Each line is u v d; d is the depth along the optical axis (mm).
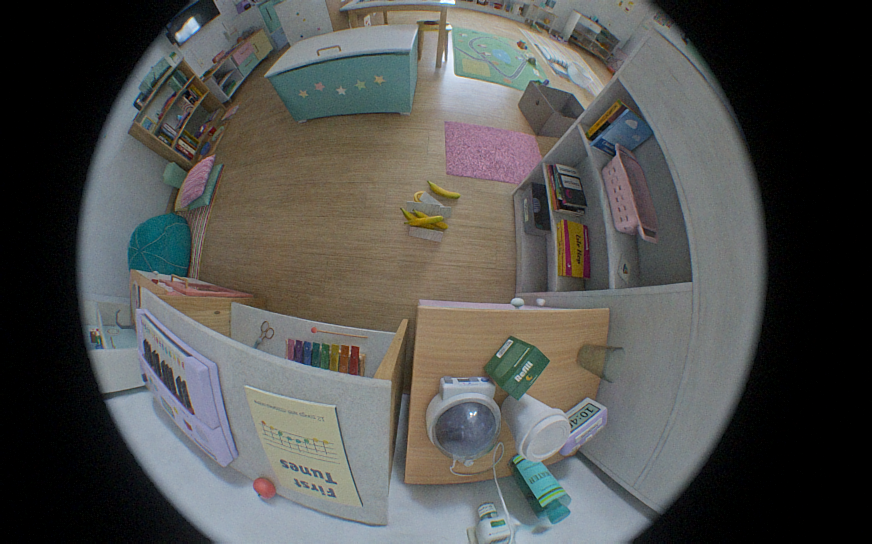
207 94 761
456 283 892
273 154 979
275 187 943
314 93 791
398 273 891
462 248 916
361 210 930
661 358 165
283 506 126
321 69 641
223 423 151
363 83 772
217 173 909
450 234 924
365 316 859
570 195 562
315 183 949
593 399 298
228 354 187
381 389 192
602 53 1435
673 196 213
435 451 282
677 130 105
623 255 346
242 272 866
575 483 185
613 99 269
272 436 166
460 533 135
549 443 175
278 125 1020
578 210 584
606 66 1562
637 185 333
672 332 155
